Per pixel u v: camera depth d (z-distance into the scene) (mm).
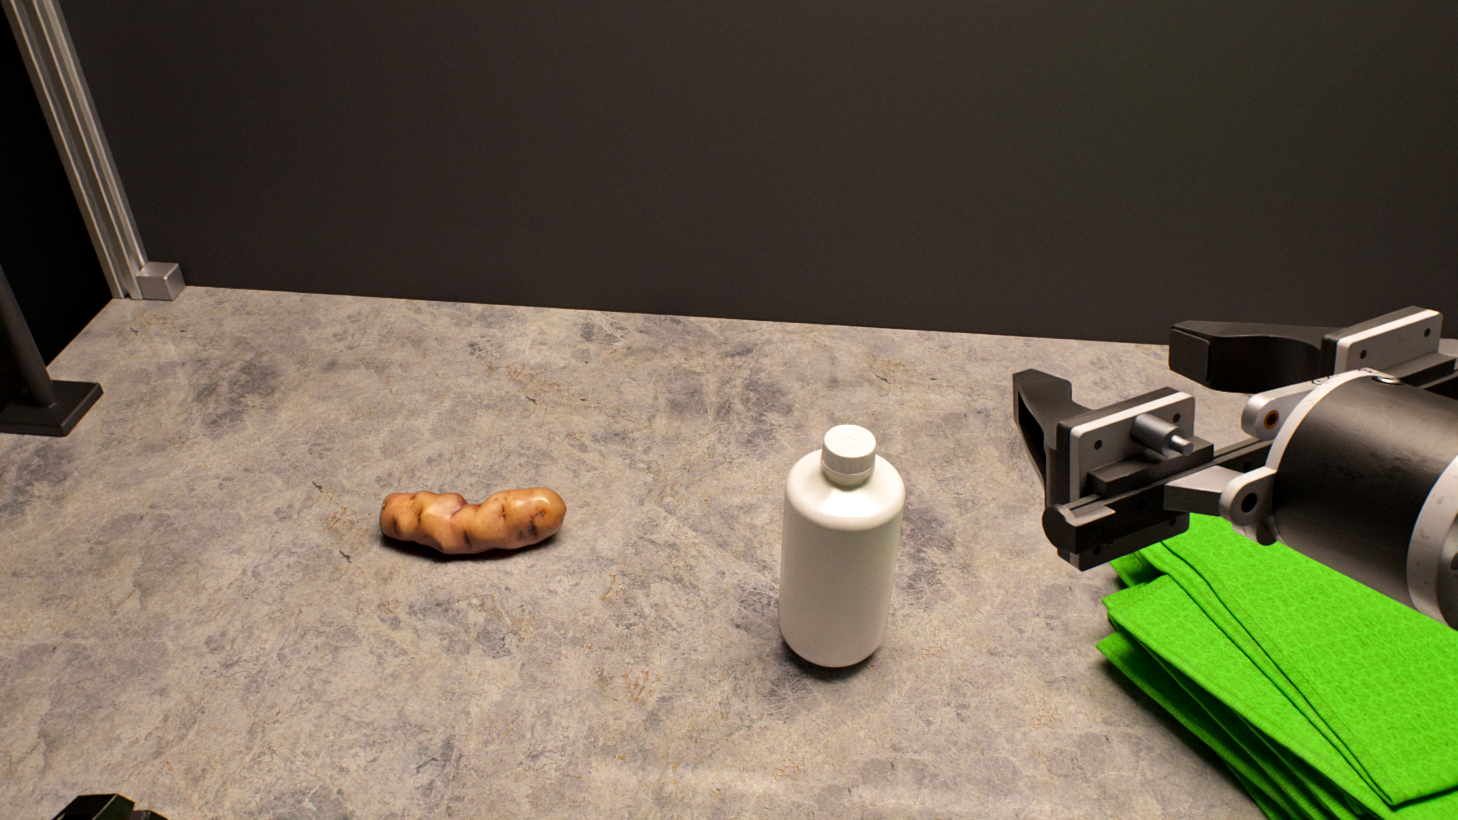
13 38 1066
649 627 770
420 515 804
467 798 667
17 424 919
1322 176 925
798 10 885
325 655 749
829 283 1032
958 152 943
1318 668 650
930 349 1030
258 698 722
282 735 700
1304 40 861
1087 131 921
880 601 704
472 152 987
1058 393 378
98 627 767
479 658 748
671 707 719
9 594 789
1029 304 1026
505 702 721
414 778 677
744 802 666
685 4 890
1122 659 724
